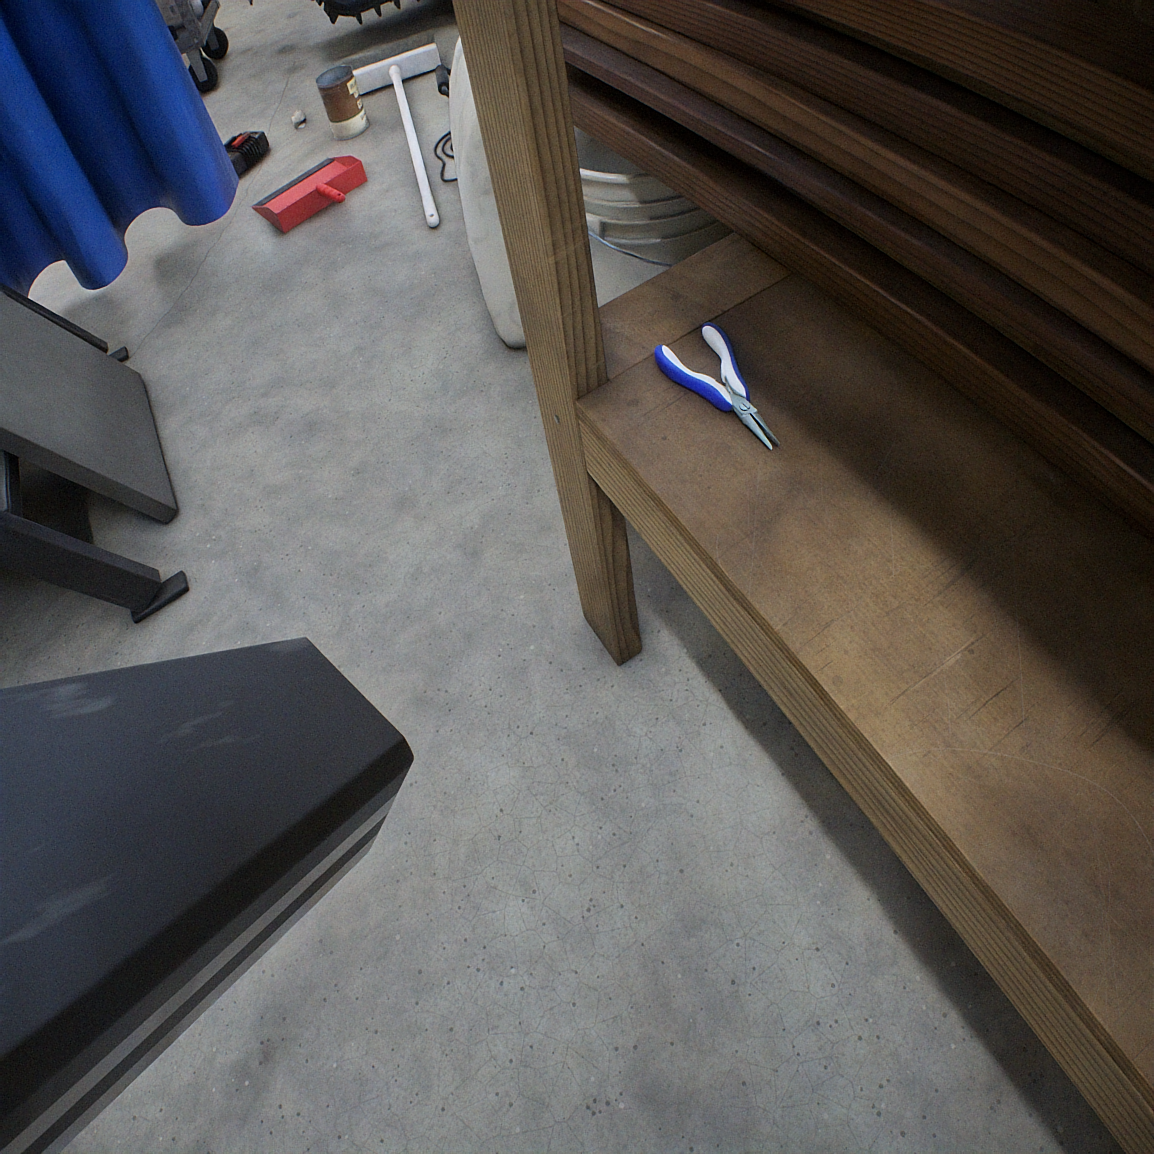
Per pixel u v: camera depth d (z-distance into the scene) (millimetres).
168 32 1502
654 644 1005
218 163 1675
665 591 1046
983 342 578
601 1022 779
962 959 747
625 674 990
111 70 1452
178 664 74
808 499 575
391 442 1303
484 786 942
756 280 723
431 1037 798
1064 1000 389
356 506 1236
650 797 898
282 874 64
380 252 1641
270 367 1487
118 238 1669
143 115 1512
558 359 660
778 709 927
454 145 1253
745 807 872
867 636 506
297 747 74
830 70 604
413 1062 788
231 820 63
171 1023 59
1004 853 419
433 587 1120
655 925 821
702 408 644
